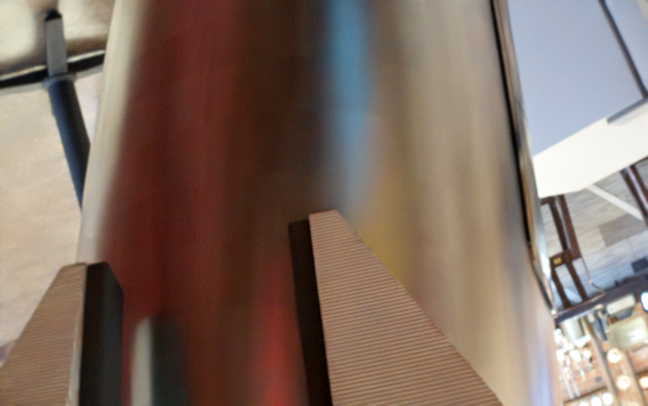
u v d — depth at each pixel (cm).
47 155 301.3
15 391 6.9
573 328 852.8
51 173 319.0
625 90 115.0
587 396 882.9
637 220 621.1
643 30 112.2
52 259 429.3
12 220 352.3
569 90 121.0
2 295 461.5
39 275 449.4
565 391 924.8
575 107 120.6
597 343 909.1
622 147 145.1
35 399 6.8
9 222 353.3
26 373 7.1
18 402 6.8
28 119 267.8
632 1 112.8
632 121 126.7
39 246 400.5
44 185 328.0
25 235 377.4
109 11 224.3
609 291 602.6
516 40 126.0
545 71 123.3
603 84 117.2
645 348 895.0
